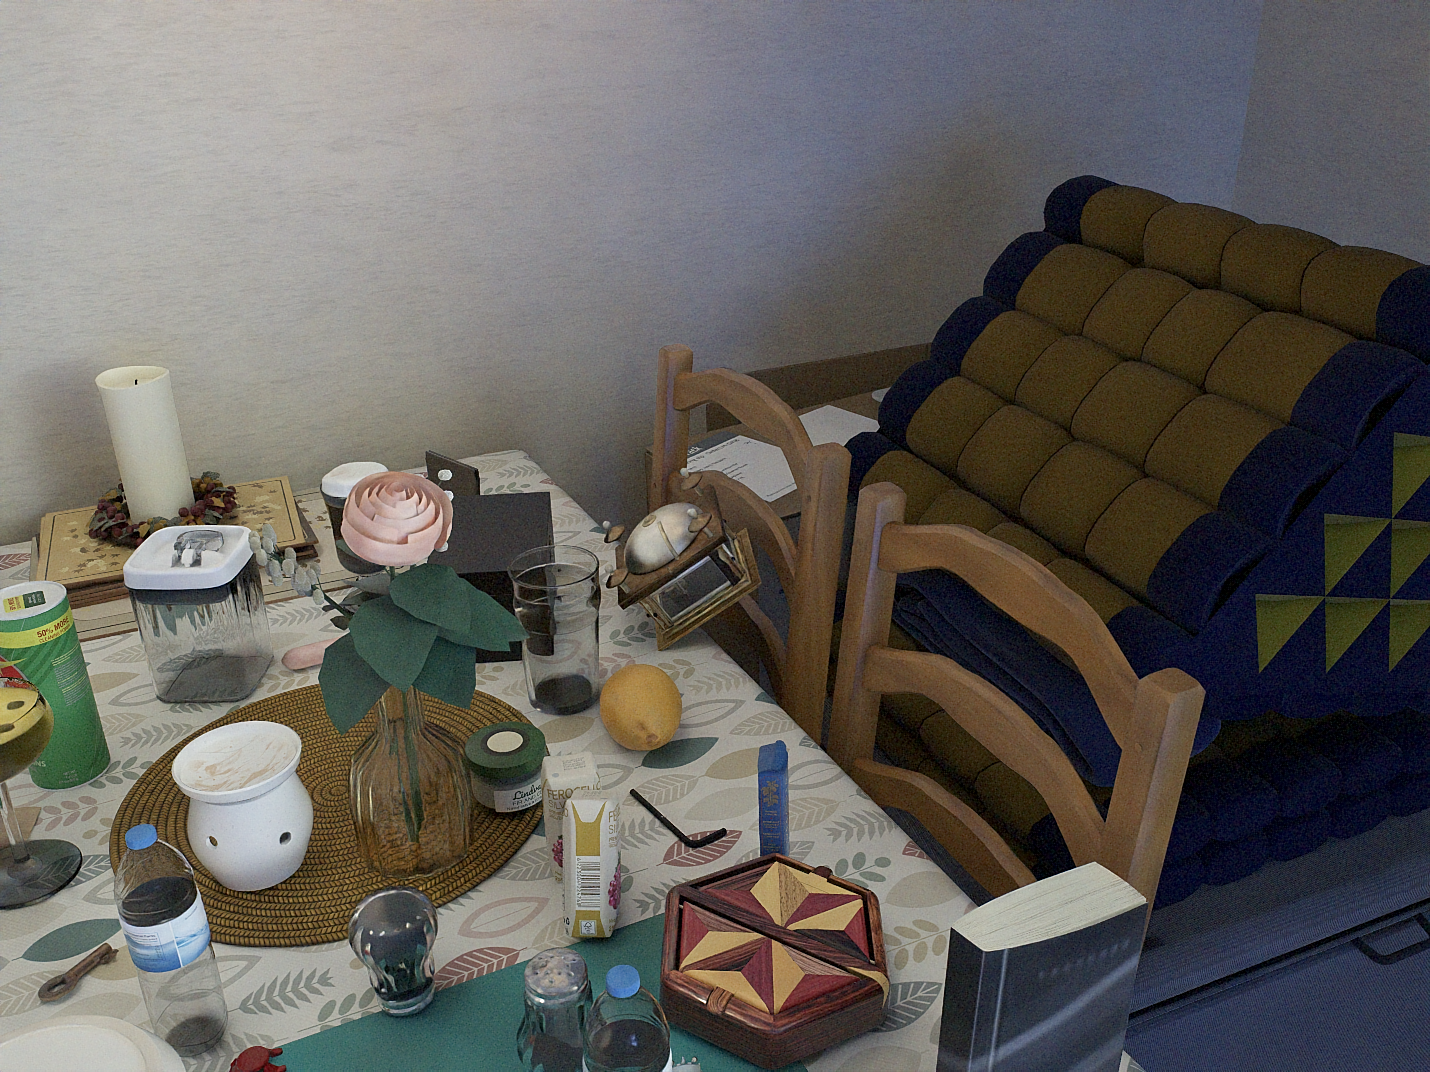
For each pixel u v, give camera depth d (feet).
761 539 4.647
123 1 4.875
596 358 6.246
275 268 5.478
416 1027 2.949
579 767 3.297
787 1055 2.796
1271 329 4.067
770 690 5.698
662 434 5.163
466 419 6.097
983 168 6.717
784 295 6.532
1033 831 4.159
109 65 4.938
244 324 5.516
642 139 5.910
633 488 6.616
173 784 3.783
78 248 5.142
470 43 5.441
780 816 3.275
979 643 4.694
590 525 5.336
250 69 5.141
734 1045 2.821
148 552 4.143
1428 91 6.248
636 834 3.568
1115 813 3.015
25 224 5.033
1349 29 6.578
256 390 5.646
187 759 3.329
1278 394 3.936
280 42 5.147
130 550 4.950
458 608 3.008
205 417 5.602
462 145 5.593
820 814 3.620
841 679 4.076
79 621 4.659
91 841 3.579
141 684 4.302
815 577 4.233
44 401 5.313
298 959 3.165
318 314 5.626
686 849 3.508
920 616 5.065
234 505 5.140
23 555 5.171
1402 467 3.963
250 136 5.237
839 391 6.862
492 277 5.878
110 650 4.503
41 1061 2.407
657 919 3.249
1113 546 4.056
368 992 3.065
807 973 2.890
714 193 6.159
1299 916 4.273
